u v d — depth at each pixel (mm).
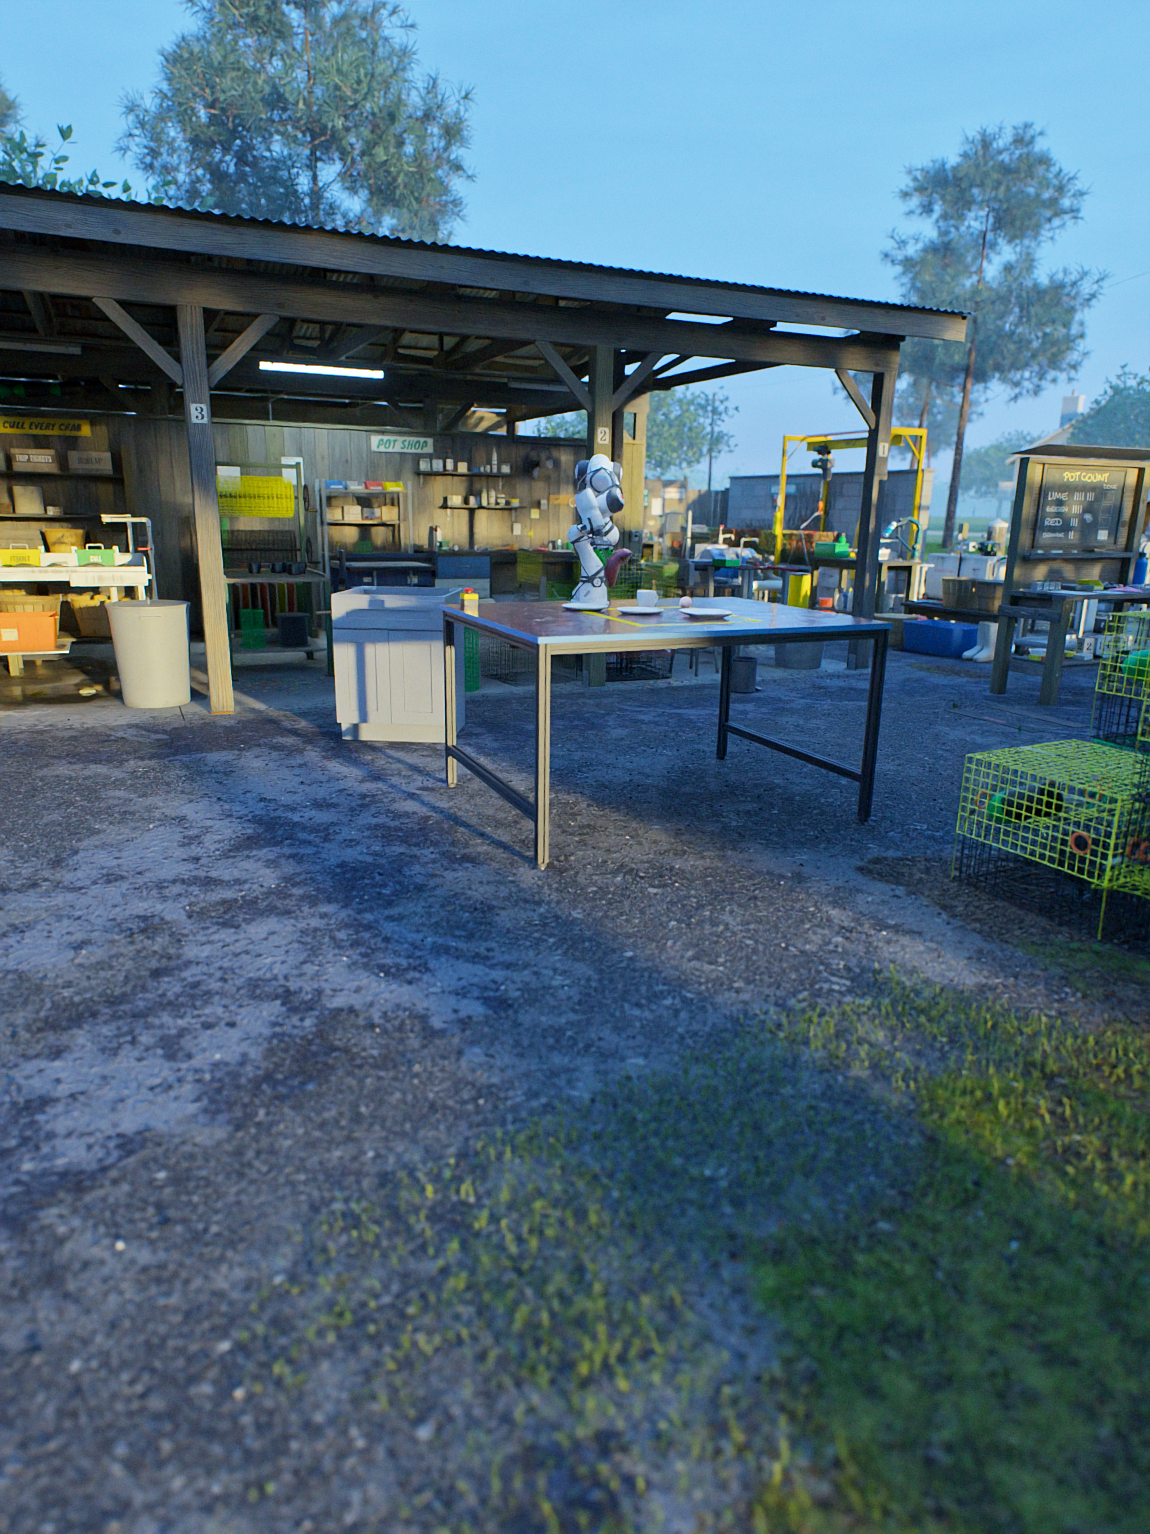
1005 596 7568
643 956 3101
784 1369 1626
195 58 18713
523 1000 2812
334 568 8815
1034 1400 1581
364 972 2963
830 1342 1680
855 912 3473
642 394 11887
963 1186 2073
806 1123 2273
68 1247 1864
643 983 2925
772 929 3319
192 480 6113
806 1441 1503
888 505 14632
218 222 5555
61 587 9305
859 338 8462
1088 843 3264
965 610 10024
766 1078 2449
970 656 9519
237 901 3472
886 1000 2852
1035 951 3192
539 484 11583
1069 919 3360
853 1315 1737
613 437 8970
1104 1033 2697
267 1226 1923
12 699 6840
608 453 7242
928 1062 2536
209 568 6270
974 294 30102
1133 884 3244
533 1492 1418
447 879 3709
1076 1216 1966
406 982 2905
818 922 3383
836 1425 1518
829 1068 2499
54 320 11008
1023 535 7424
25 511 9058
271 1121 2246
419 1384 1586
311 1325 1695
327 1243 1881
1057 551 7601
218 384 9914
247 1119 2252
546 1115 2284
